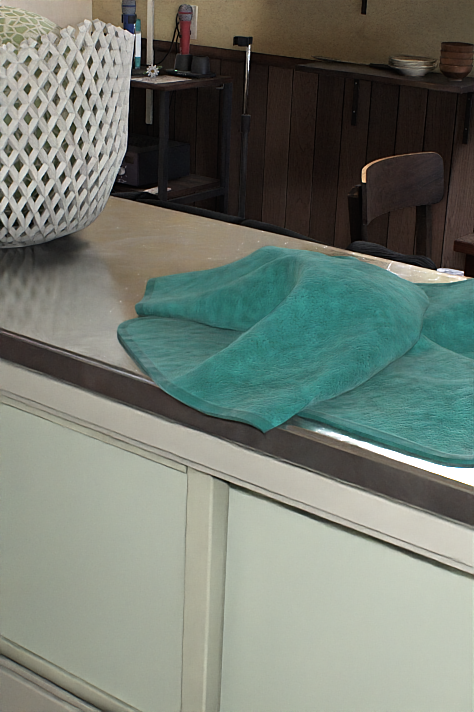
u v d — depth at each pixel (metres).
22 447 0.657
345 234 4.352
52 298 0.676
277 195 4.492
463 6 3.859
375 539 0.550
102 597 0.648
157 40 4.646
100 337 0.619
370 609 0.562
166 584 0.614
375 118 4.157
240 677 0.627
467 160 3.986
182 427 0.564
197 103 4.615
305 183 4.402
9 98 0.693
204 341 0.613
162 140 4.216
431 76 3.876
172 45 4.608
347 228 4.340
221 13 4.441
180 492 0.591
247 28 4.387
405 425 0.517
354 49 4.140
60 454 0.639
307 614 0.587
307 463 0.523
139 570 0.624
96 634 0.659
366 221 3.215
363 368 0.547
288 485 0.532
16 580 0.691
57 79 0.701
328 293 0.570
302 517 0.574
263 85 4.407
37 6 4.593
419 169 3.456
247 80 4.154
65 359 0.601
